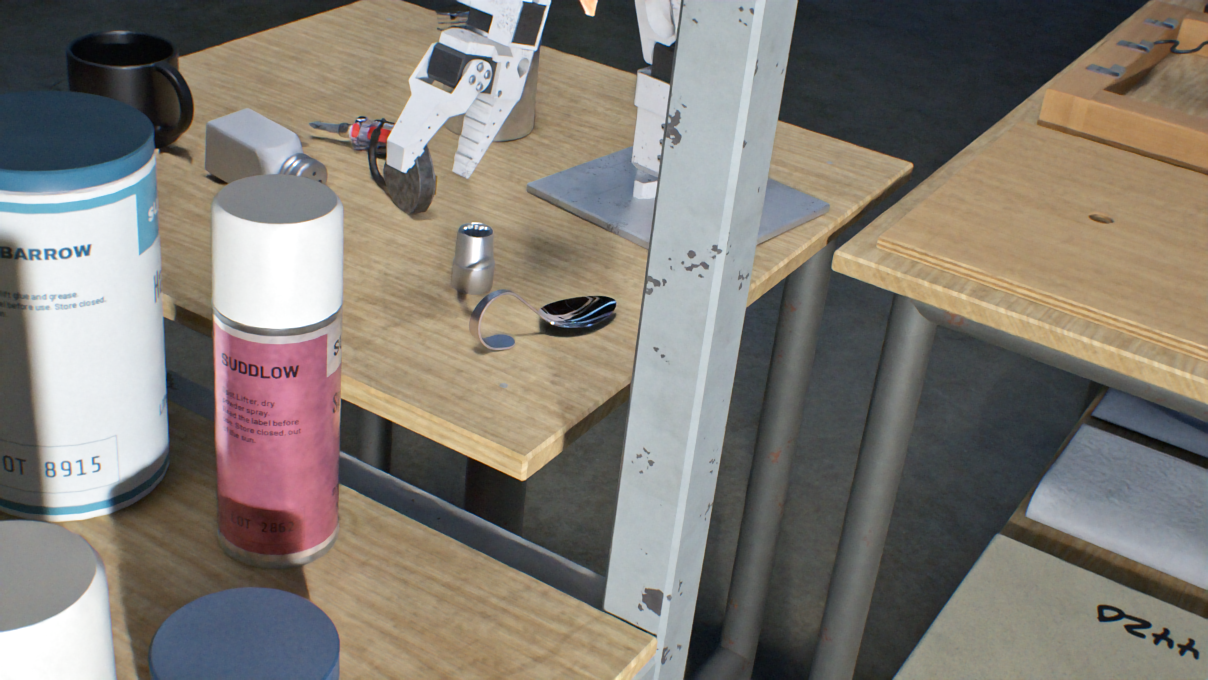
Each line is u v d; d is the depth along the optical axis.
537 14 1.020
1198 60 1.826
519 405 1.003
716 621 2.070
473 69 1.011
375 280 1.128
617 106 1.485
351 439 2.345
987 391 2.690
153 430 0.860
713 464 0.795
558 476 2.322
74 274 0.774
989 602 1.707
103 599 0.505
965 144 3.713
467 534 0.898
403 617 0.810
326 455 0.816
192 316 1.067
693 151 0.694
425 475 2.286
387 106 1.420
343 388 1.013
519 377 1.033
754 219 0.726
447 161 1.328
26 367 0.793
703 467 0.784
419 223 1.218
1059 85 1.564
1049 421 2.624
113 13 3.840
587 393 1.025
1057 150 1.481
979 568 1.759
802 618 2.096
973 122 3.851
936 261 1.247
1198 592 1.850
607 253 1.209
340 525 0.871
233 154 1.214
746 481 2.366
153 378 0.846
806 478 2.392
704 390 0.747
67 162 0.754
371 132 1.309
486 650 0.795
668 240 0.720
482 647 0.797
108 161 0.760
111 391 0.819
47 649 0.483
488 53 1.029
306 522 0.825
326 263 0.758
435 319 1.088
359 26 1.601
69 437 0.818
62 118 0.799
